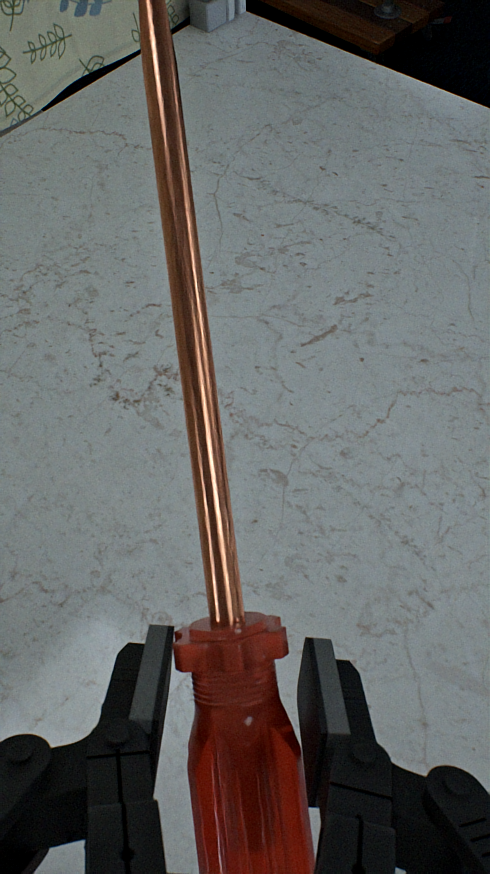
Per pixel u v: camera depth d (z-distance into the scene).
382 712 0.342
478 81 2.263
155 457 0.426
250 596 0.376
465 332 0.477
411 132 0.606
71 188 0.572
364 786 0.135
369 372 0.460
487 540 0.391
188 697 0.347
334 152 0.592
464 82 2.262
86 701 0.347
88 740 0.139
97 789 0.128
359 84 0.648
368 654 0.357
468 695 0.345
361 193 0.562
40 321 0.491
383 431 0.433
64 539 0.397
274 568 0.384
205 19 0.694
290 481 0.415
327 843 0.116
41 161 0.593
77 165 0.589
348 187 0.566
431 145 0.595
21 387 0.458
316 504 0.406
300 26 2.479
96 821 0.116
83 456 0.428
